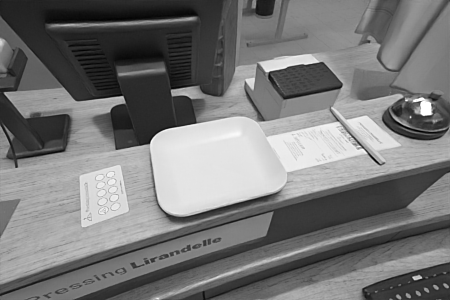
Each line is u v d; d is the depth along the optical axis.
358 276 0.673
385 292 0.632
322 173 0.376
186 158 0.386
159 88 0.537
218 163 0.381
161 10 0.464
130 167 0.378
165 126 0.601
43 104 0.769
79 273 0.339
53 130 0.672
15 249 0.299
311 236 0.506
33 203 0.337
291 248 0.488
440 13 0.583
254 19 3.640
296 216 0.430
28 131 0.587
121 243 0.301
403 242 0.738
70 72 0.551
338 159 0.395
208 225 0.332
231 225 0.380
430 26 0.645
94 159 0.387
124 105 0.737
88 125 0.714
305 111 0.659
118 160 0.387
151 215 0.325
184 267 0.443
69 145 0.661
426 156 0.403
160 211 0.329
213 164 0.379
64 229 0.313
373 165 0.389
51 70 0.536
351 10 3.802
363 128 0.445
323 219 0.477
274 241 0.487
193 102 0.799
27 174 0.367
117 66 0.509
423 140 0.426
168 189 0.339
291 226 0.457
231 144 0.409
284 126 0.447
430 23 0.643
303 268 0.679
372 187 0.430
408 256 0.713
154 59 0.527
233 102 0.803
